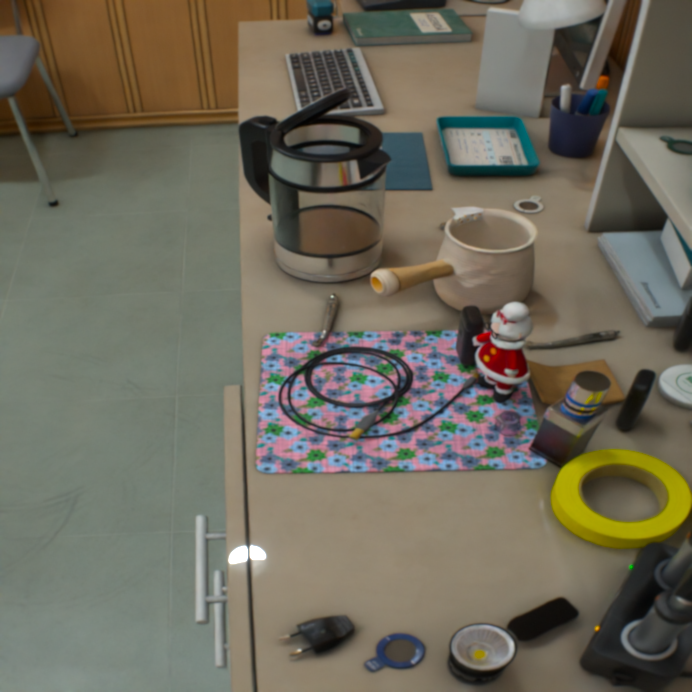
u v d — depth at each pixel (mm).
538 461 908
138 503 1715
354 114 1455
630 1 1560
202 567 911
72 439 1836
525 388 987
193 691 1421
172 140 2764
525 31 1339
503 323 876
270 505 867
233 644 755
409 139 1396
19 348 2042
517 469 903
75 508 1703
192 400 1925
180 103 2783
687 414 961
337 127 1060
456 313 1084
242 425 949
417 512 862
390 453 915
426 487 885
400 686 724
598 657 699
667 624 643
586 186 1304
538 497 876
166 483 1754
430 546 832
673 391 970
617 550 829
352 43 1687
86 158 2683
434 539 838
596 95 1265
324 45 1679
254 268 1147
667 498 847
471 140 1392
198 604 878
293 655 737
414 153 1363
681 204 940
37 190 2548
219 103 2796
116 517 1689
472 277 1022
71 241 2357
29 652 1466
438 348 1034
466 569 813
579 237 1206
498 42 1369
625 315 1085
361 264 1115
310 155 973
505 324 875
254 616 774
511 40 1359
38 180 2589
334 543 834
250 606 791
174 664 1458
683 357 1030
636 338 1054
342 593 793
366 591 795
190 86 2733
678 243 1099
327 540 836
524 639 746
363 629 765
